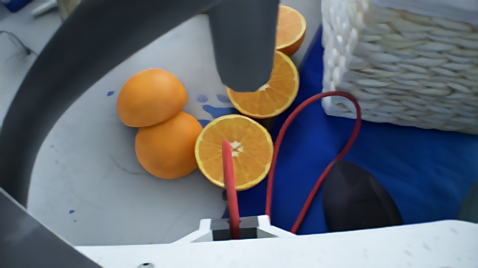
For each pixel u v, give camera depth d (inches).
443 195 15.34
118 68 17.48
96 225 14.81
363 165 15.81
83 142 16.11
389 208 12.39
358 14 11.46
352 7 12.46
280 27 16.76
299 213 15.06
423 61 11.93
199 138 14.82
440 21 10.08
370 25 10.82
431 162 15.89
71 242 14.54
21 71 17.44
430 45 11.14
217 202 15.23
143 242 14.61
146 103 14.62
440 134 16.37
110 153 15.94
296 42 16.19
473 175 15.67
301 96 16.98
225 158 8.43
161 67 17.51
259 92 15.75
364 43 11.69
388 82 13.54
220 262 5.52
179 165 14.97
